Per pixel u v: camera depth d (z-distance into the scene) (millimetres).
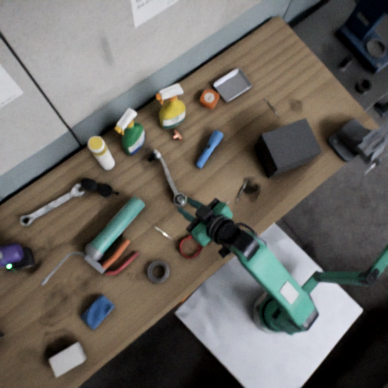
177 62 1414
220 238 830
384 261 1105
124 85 1289
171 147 1461
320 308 1554
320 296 1565
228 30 1482
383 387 1967
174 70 1453
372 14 1630
